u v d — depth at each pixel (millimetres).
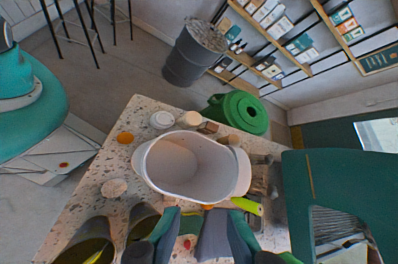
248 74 2225
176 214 98
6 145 265
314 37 1514
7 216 765
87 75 1211
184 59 1262
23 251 755
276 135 2585
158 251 67
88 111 1128
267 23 1276
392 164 407
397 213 366
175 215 96
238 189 306
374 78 1934
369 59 1656
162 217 94
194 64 1279
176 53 1270
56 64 1117
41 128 302
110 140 399
